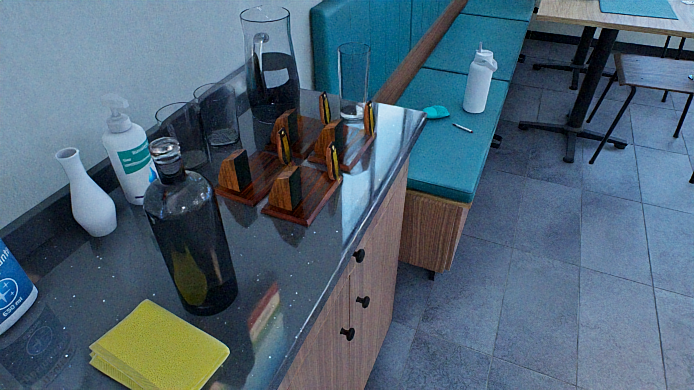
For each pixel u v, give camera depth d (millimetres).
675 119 2706
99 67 702
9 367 512
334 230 684
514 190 2184
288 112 823
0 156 598
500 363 1476
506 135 2579
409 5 2011
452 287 1723
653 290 1707
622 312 1628
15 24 574
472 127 1750
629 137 2552
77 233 683
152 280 610
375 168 809
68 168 604
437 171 1525
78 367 511
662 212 2051
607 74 3116
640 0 2083
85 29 664
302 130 894
